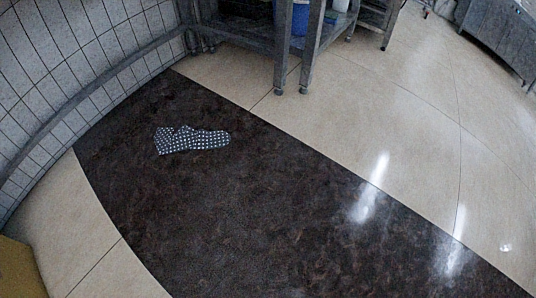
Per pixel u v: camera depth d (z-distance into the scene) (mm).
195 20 916
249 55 1026
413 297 354
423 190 549
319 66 954
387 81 886
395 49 1088
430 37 1287
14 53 370
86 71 660
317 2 527
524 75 869
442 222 468
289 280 447
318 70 934
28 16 355
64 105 617
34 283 333
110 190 612
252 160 666
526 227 294
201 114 795
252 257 490
